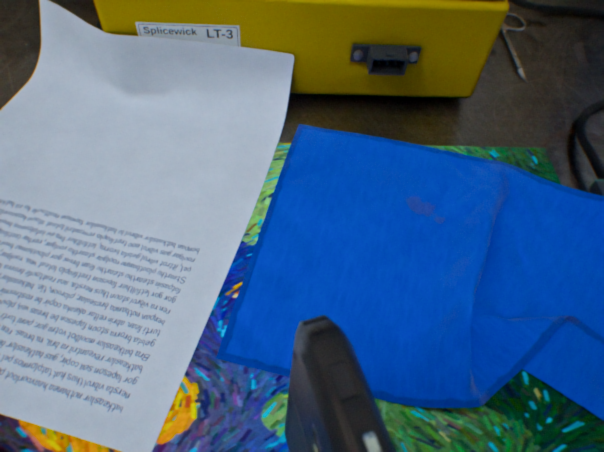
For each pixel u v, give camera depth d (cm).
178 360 26.0
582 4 50.8
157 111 37.5
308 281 29.2
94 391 24.8
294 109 38.7
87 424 23.9
